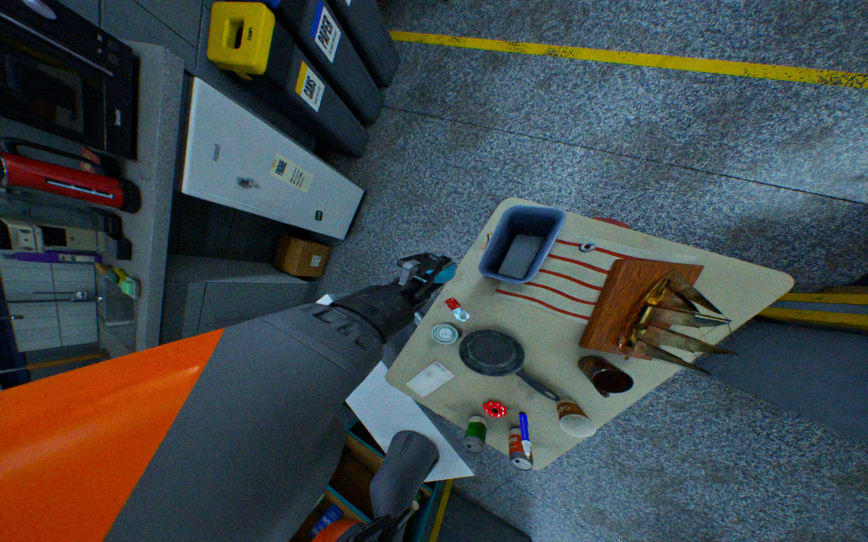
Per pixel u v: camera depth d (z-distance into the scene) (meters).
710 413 1.019
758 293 0.387
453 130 1.188
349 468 1.320
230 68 0.871
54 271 0.918
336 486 1.205
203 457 0.067
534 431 0.579
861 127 0.737
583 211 1.050
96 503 0.052
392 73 1.227
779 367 0.752
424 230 1.351
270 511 0.082
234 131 0.770
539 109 1.038
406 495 0.583
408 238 1.399
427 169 1.276
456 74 1.134
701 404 1.025
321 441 0.113
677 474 1.111
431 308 0.620
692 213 0.919
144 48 0.599
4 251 0.804
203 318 1.126
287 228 1.618
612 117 0.952
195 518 0.062
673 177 0.919
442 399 0.663
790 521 0.989
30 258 0.819
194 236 1.218
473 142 1.164
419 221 1.352
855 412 0.565
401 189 1.356
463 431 1.519
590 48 0.937
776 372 0.749
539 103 1.034
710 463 1.054
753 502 1.023
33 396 0.060
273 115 1.162
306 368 0.099
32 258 0.822
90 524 0.050
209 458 0.068
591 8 0.914
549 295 0.506
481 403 0.619
